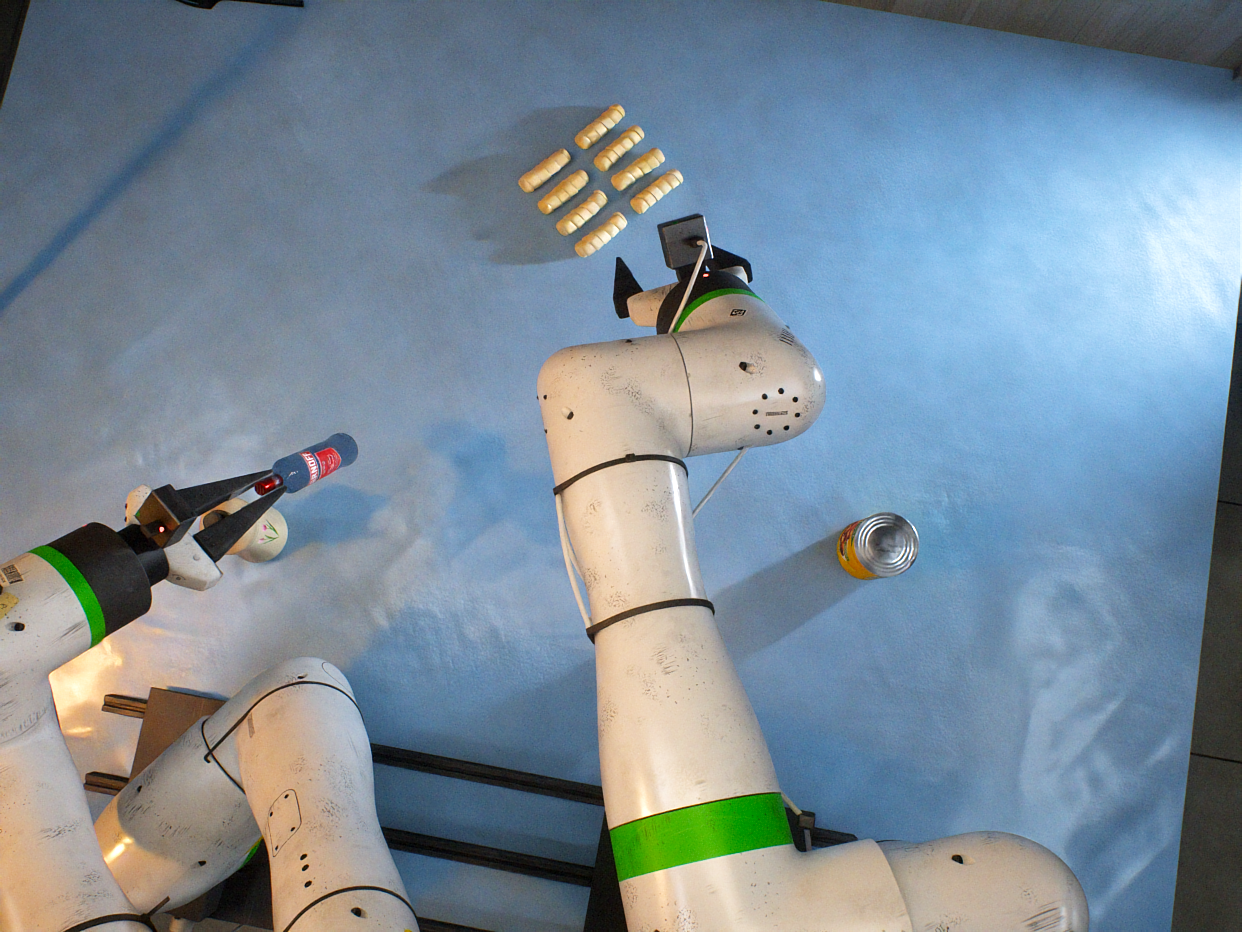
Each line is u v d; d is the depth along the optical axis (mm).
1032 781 1325
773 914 678
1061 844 1315
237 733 1067
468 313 1409
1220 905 2126
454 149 1440
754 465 1380
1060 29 1433
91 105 1450
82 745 1336
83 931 823
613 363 843
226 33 1464
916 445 1383
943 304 1408
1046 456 1380
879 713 1337
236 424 1390
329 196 1431
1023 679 1342
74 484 1380
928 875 696
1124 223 1422
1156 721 1334
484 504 1375
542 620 1354
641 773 720
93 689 1345
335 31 1463
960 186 1430
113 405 1394
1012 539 1366
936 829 1318
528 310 1409
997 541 1365
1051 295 1409
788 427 873
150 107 1450
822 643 1349
